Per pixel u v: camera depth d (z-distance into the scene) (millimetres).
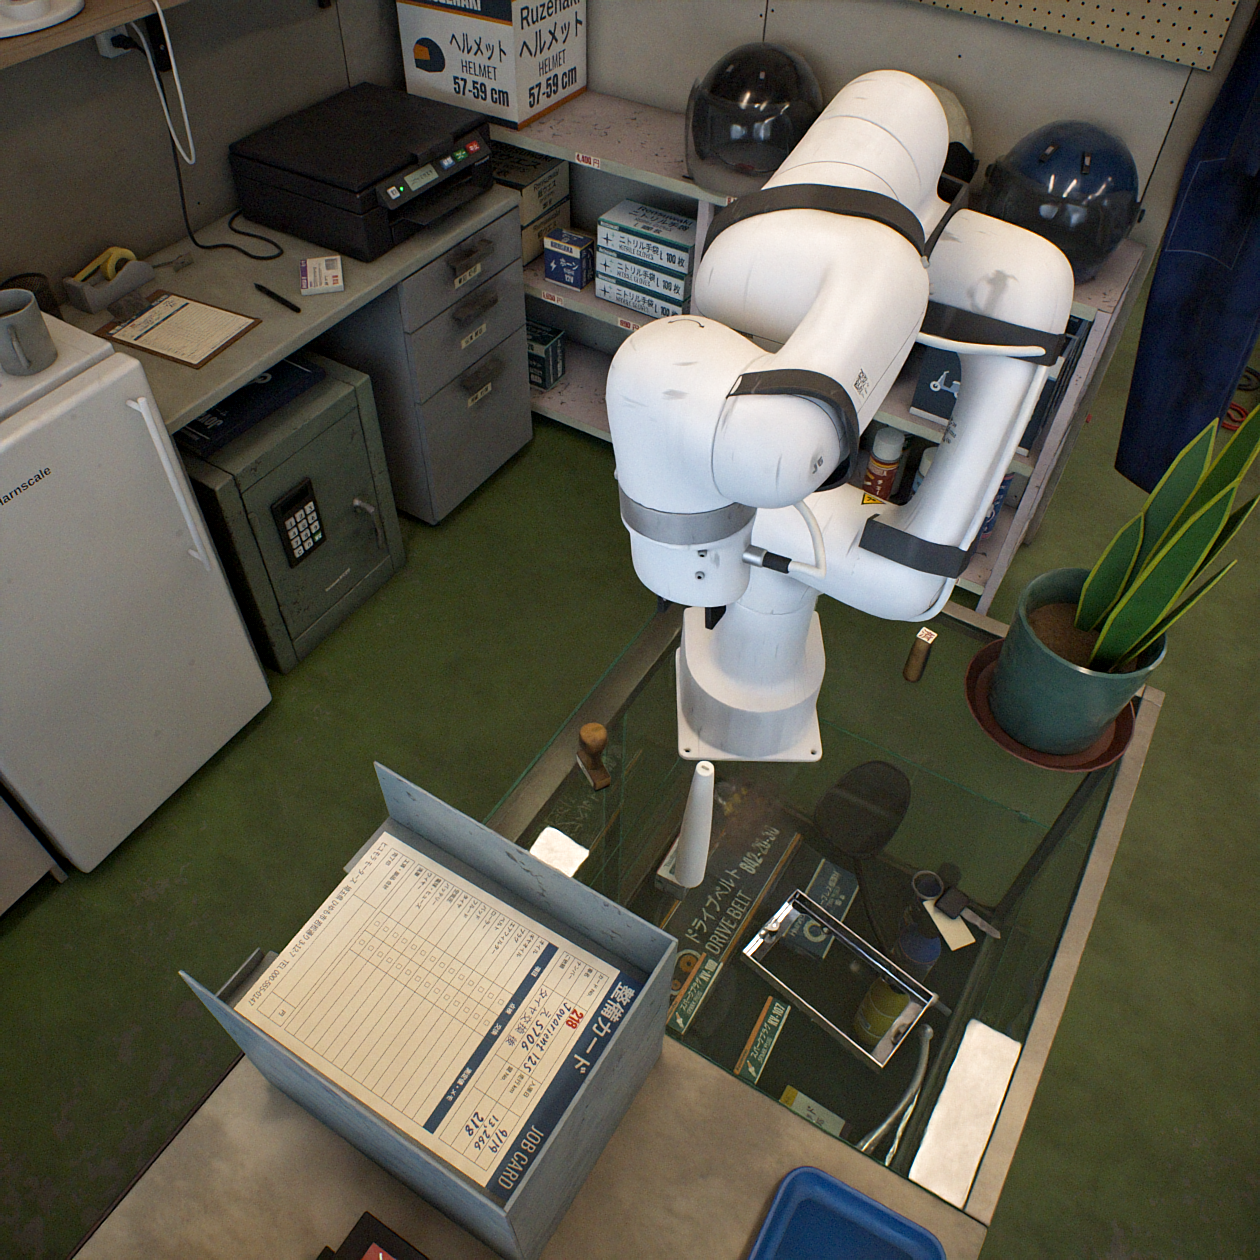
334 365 1939
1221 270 1760
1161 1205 1444
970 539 658
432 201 1912
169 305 1741
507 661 2123
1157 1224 1426
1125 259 1779
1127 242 1824
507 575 2291
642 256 2145
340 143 1851
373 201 1784
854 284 481
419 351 2001
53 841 1702
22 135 1565
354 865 676
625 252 2162
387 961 631
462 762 1951
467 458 2323
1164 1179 1468
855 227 499
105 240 1777
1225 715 2066
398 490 2337
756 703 846
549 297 2309
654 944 593
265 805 1875
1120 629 793
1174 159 1702
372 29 2100
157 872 1776
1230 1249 1402
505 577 2286
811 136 554
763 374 466
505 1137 563
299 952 633
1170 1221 1429
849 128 542
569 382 2642
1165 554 712
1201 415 1885
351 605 2183
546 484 2503
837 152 535
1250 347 1785
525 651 2142
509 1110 573
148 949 1680
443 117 1938
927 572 670
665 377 480
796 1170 655
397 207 1893
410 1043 597
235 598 1873
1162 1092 1555
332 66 2052
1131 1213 1437
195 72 1786
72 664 1504
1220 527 682
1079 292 1694
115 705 1618
